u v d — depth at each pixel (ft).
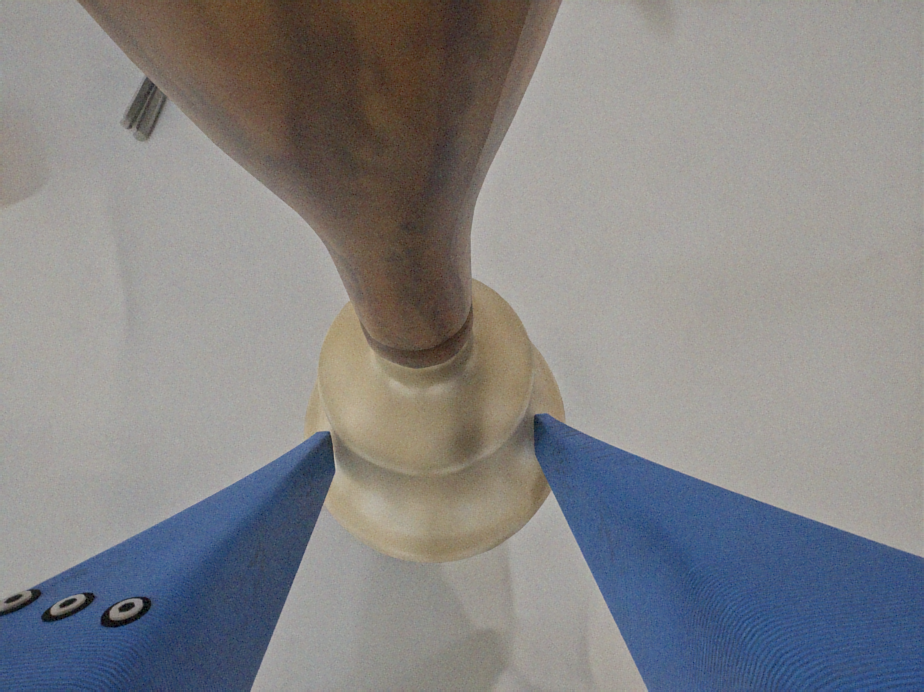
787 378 1.220
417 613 1.043
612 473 0.208
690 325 1.153
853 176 1.235
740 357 1.187
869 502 1.294
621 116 1.091
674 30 1.109
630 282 1.115
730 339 1.179
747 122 1.161
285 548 0.222
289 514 0.231
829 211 1.224
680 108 1.122
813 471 1.250
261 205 0.939
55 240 0.869
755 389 1.201
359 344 0.240
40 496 0.882
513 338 0.255
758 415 1.206
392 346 0.168
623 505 0.182
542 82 1.048
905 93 1.258
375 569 1.019
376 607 1.023
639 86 1.097
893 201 1.265
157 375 0.914
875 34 1.229
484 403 0.233
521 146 1.045
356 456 0.256
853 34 1.215
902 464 1.312
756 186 1.175
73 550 0.897
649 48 1.098
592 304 1.097
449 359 0.198
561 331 1.084
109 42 0.873
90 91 0.870
